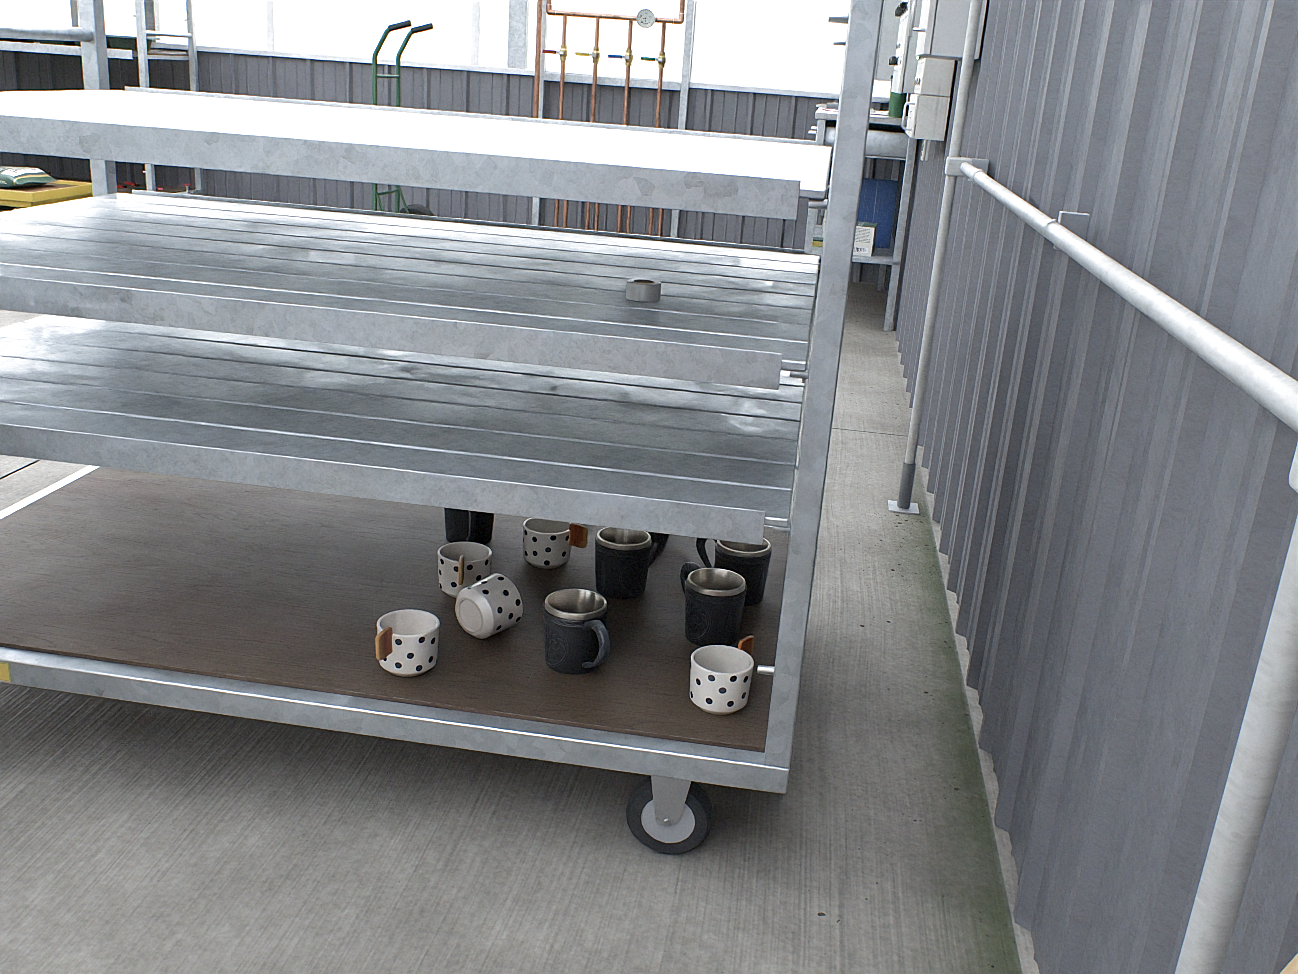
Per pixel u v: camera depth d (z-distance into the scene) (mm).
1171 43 1421
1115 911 1256
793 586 1510
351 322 1479
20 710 1958
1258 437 1012
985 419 2548
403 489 1542
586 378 2072
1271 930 877
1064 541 1677
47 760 1831
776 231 6724
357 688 1702
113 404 1736
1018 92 2557
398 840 1711
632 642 1900
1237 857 724
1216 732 1009
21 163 7219
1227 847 726
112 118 1621
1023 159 2385
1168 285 1325
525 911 1588
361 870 1643
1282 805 876
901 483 3176
